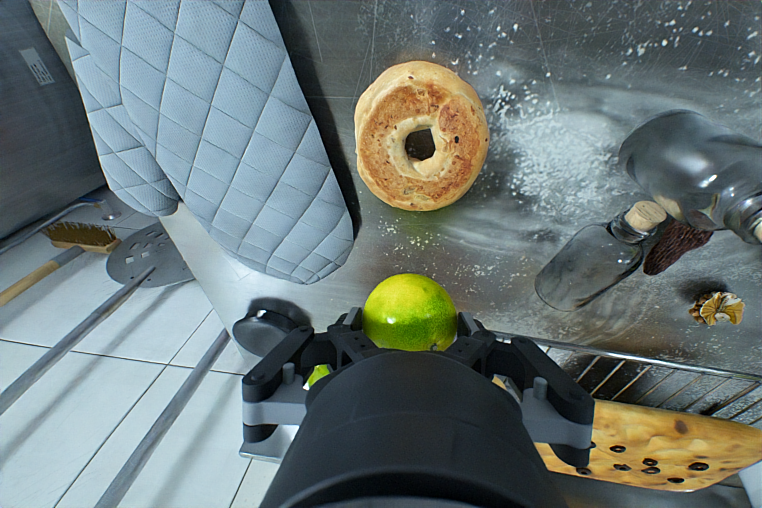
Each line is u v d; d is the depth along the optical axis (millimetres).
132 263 800
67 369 639
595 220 229
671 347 300
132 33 173
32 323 726
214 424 554
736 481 449
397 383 77
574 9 158
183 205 287
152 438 484
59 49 215
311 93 204
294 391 128
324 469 57
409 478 52
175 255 824
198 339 687
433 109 170
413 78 162
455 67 181
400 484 52
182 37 169
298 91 188
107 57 184
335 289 330
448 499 52
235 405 578
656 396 351
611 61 169
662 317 278
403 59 183
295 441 77
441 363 88
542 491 58
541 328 314
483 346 149
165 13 164
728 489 457
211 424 554
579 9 158
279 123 192
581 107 184
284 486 60
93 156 1103
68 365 646
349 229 252
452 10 166
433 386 76
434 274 291
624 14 157
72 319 734
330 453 60
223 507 469
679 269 244
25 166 931
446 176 192
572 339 317
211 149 208
